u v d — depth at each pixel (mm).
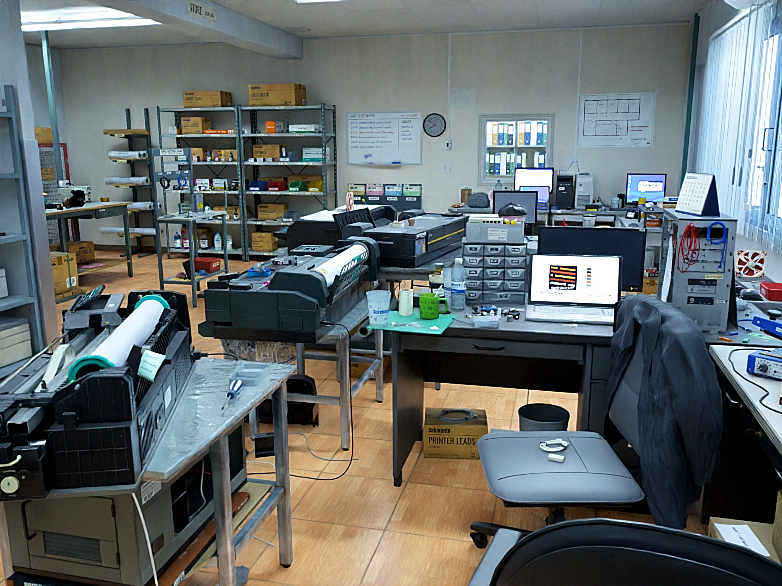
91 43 8776
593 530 865
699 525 2664
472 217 3083
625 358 2309
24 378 1926
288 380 3610
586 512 2762
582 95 7811
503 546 1358
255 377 2177
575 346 2630
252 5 6445
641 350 2149
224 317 2898
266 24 7418
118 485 1463
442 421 3248
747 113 4376
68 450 1433
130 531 1678
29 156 4225
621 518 2716
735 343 2471
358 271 3305
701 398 1868
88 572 1738
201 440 1723
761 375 2101
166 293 2190
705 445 1917
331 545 2543
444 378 3383
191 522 1926
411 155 8411
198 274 6611
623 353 2323
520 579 904
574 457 2237
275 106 8225
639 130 7743
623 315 2389
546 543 896
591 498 2045
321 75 8483
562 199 7586
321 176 8610
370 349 4230
